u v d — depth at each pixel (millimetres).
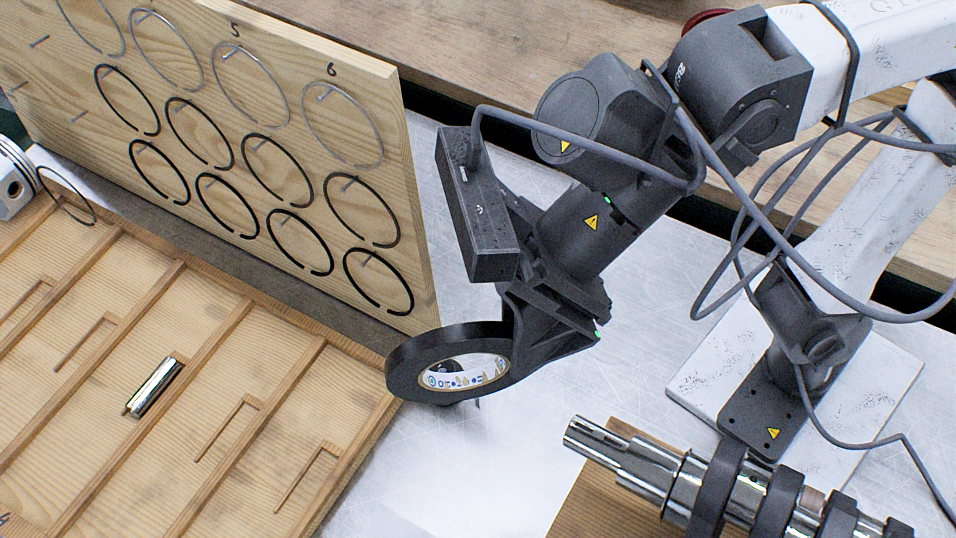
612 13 1288
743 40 594
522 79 1225
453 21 1302
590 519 882
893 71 623
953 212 1050
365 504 931
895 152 752
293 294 1087
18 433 977
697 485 773
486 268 577
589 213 631
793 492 716
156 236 1120
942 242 1027
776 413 930
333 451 943
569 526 880
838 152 1113
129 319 1051
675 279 1061
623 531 873
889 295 1218
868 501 896
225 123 935
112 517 926
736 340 993
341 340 1015
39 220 1153
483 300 1063
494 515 915
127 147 1108
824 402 944
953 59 638
